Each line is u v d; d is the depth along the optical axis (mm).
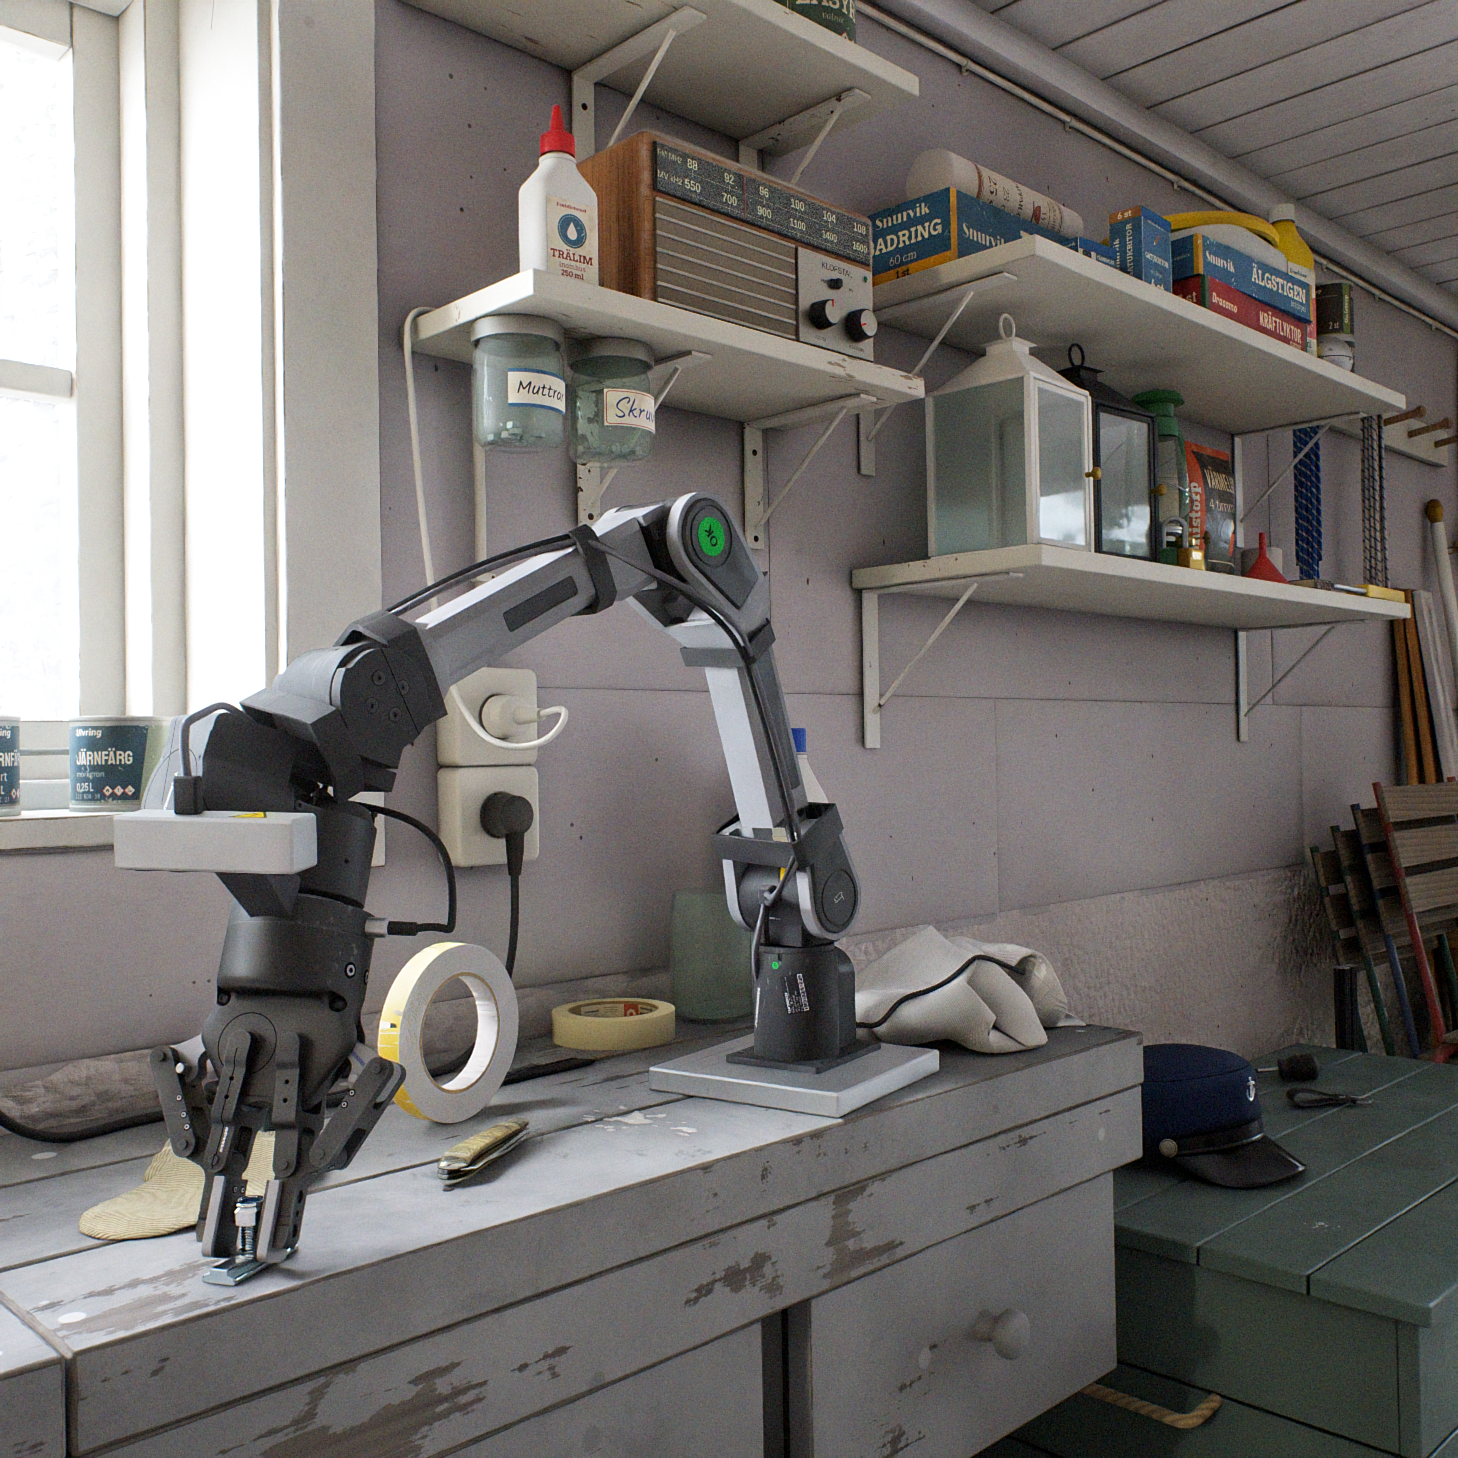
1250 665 2250
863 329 1319
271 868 632
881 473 1606
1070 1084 1126
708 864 1402
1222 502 2038
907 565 1502
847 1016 1069
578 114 1298
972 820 1713
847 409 1396
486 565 818
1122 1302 1363
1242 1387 1276
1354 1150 1585
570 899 1279
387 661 746
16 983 949
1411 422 2710
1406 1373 1172
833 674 1541
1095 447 1585
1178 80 1895
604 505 1319
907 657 1632
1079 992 1877
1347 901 2287
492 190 1237
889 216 1532
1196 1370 1308
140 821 642
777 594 1481
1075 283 1476
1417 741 2640
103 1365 597
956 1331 1031
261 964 692
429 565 1120
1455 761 2598
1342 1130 1667
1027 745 1801
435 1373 713
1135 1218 1370
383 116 1162
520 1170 835
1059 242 1619
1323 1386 1222
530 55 1270
